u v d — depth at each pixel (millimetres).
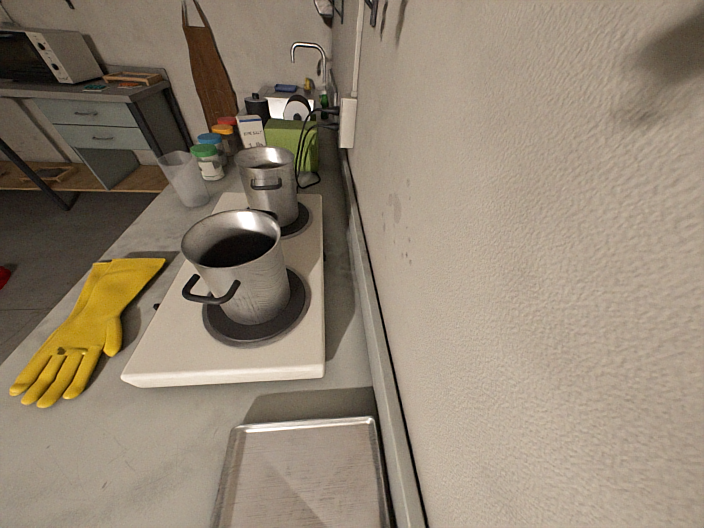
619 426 76
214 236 317
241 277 260
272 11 1600
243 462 286
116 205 2139
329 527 254
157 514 255
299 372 319
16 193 2171
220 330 335
